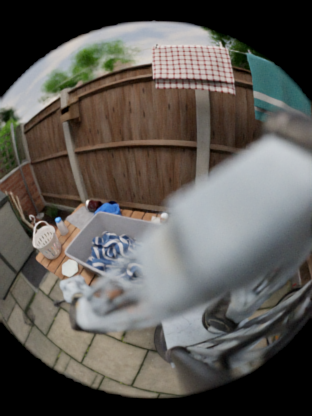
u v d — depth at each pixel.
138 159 1.277
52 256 0.612
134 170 1.365
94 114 1.077
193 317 0.447
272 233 0.052
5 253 0.942
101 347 0.681
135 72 0.751
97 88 0.867
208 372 0.054
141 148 1.208
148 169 1.311
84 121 1.139
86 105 1.022
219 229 0.072
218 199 0.086
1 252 0.875
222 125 0.886
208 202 0.090
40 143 1.441
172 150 1.141
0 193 0.995
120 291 0.514
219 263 0.061
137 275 0.539
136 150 1.226
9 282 0.896
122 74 0.775
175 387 0.342
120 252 0.610
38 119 1.192
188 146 1.047
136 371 0.506
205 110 0.811
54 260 0.621
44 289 1.066
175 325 0.427
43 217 1.994
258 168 0.078
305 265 0.729
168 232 0.102
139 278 0.525
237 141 0.912
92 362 0.522
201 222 0.078
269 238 0.053
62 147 1.406
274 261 0.063
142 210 1.625
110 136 1.202
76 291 0.317
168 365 0.558
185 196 0.108
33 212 1.985
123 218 0.681
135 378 0.440
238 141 0.910
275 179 0.063
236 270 0.058
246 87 0.580
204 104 0.782
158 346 0.577
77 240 0.589
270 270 0.072
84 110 1.059
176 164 1.211
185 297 0.073
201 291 0.073
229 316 0.285
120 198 1.623
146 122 1.045
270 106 0.420
